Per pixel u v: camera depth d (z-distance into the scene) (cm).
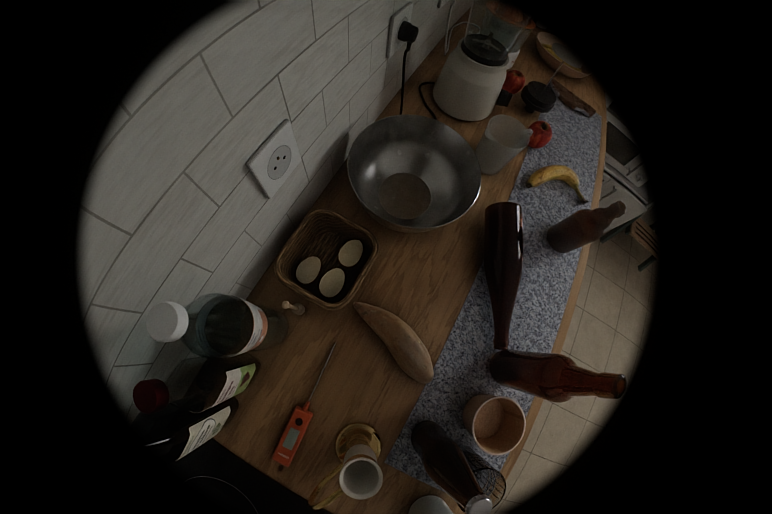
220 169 26.6
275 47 23.7
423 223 52.1
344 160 57.9
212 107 21.4
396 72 57.0
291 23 23.4
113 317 21.7
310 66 30.3
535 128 57.6
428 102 64.9
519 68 72.1
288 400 43.8
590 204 58.5
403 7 40.7
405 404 44.5
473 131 62.8
